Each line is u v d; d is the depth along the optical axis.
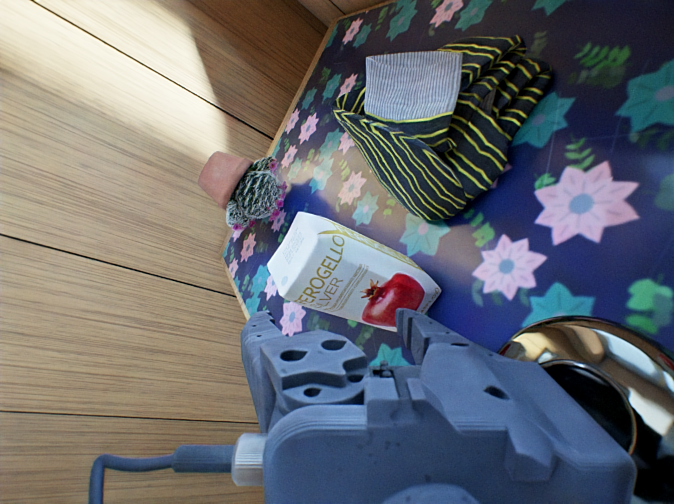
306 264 0.182
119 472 0.776
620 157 0.181
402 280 0.212
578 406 0.074
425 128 0.227
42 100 0.492
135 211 0.597
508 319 0.198
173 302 0.686
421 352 0.123
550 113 0.219
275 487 0.060
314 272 0.184
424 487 0.060
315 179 0.431
